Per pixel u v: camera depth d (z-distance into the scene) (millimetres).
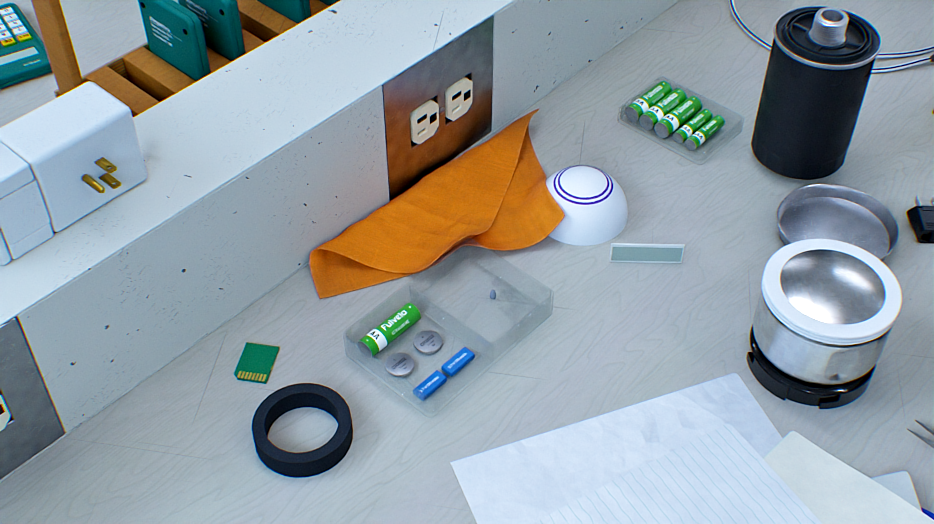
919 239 891
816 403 783
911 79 1039
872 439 767
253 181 783
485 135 978
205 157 780
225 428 772
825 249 783
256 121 806
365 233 882
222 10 922
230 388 795
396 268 871
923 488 740
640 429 771
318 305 848
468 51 898
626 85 1032
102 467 750
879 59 1059
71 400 754
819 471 747
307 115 811
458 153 960
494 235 898
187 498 734
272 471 748
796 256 778
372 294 856
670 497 733
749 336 828
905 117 1001
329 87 833
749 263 879
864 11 1113
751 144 958
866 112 1006
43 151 691
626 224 908
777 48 877
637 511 725
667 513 724
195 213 755
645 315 842
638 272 872
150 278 753
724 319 840
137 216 740
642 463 752
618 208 892
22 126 708
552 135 984
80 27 1092
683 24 1098
